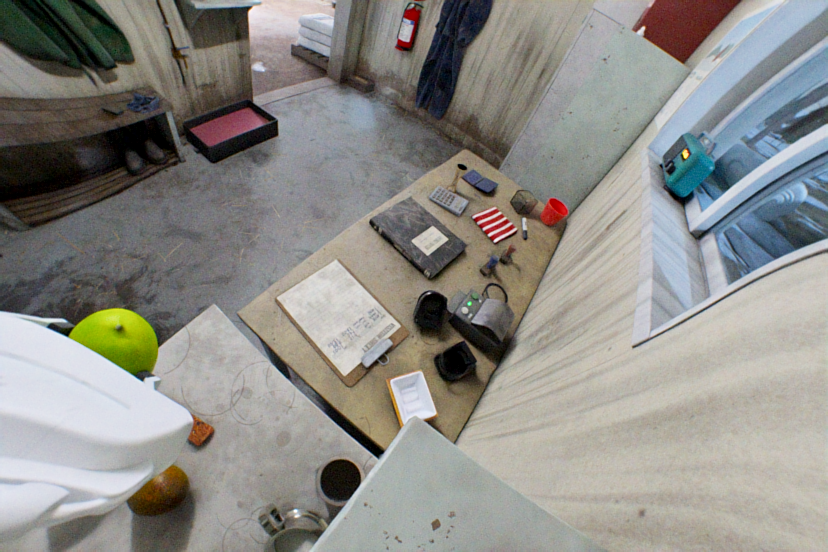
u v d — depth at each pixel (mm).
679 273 440
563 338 576
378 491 168
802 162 384
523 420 487
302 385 1341
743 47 574
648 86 939
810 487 122
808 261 181
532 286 1089
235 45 1818
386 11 2462
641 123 1039
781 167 399
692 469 169
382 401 714
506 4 1934
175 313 1307
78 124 1192
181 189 1699
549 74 2122
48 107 1196
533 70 2171
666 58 845
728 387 183
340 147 2383
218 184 1812
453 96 2706
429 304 875
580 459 293
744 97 617
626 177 897
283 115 2424
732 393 177
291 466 461
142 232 1457
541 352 633
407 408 700
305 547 393
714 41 800
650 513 174
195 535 356
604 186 1145
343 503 409
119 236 1394
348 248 934
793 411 140
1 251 1163
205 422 451
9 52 1114
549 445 366
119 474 99
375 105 2949
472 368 775
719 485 148
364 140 2533
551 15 1822
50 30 1113
